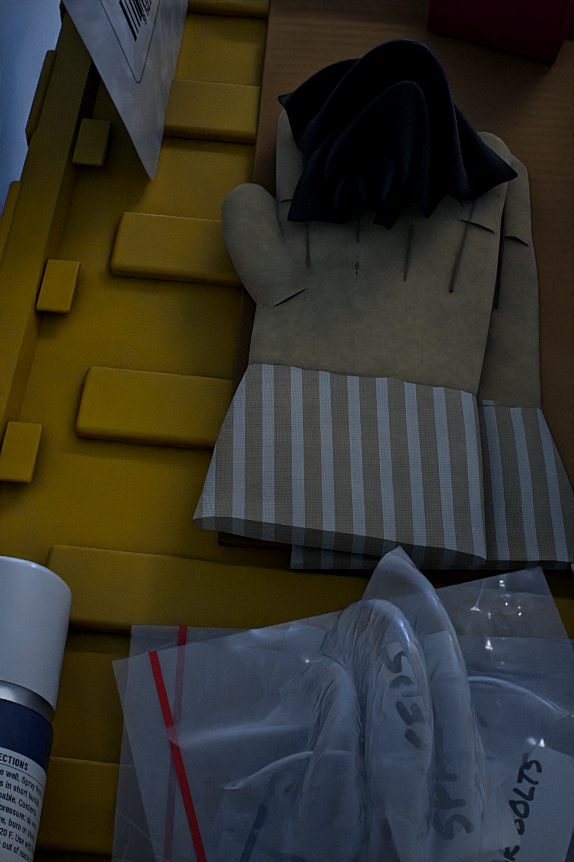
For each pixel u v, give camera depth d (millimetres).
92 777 598
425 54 682
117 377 702
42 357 715
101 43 718
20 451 678
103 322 727
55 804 592
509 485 662
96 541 663
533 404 692
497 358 702
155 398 696
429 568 648
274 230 715
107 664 632
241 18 843
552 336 717
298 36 822
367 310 690
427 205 715
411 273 703
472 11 804
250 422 658
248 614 638
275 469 644
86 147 777
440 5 808
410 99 683
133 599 641
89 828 587
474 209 725
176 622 636
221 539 654
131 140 791
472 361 685
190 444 686
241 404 665
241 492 641
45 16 1077
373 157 716
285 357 677
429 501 638
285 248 710
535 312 721
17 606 585
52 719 595
